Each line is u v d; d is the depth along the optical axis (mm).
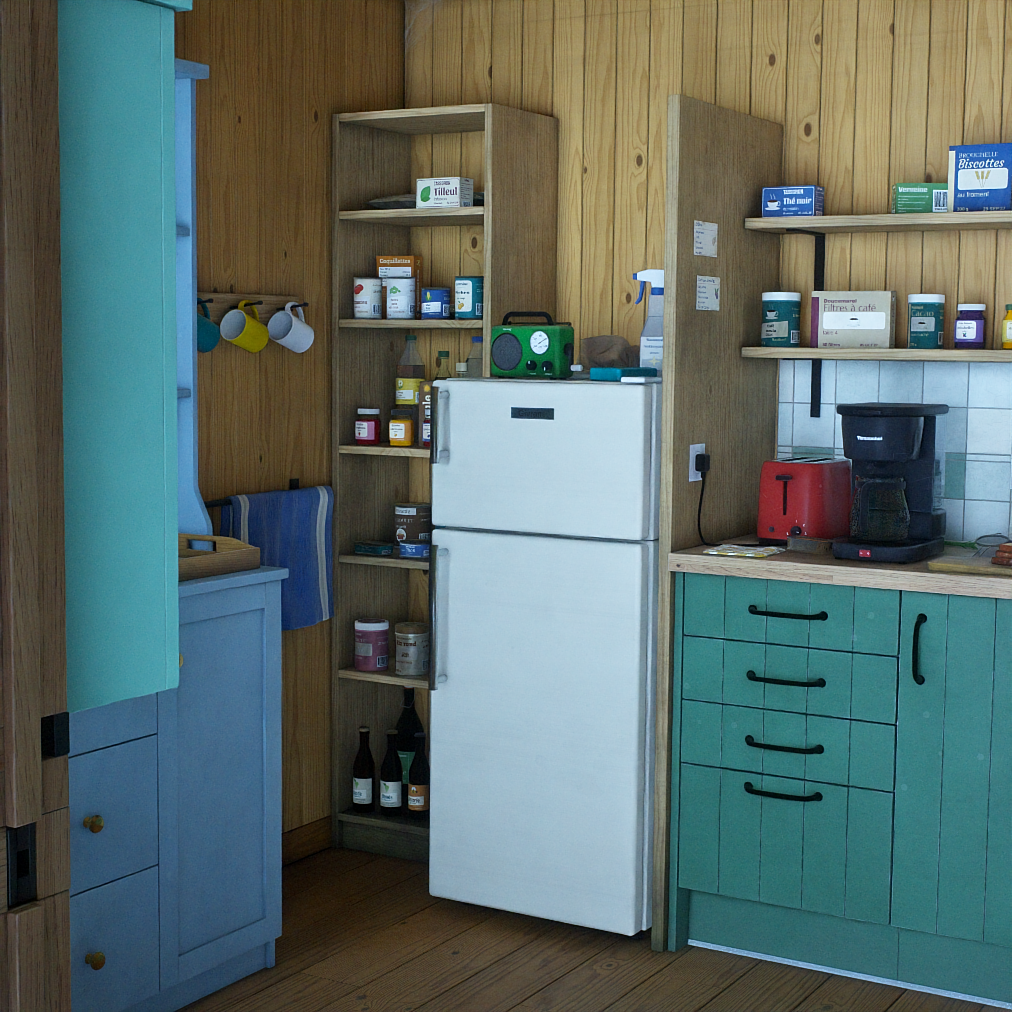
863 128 4156
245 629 3639
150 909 3422
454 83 4721
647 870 3950
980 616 3516
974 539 4097
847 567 3609
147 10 1638
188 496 3812
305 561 4378
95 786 3269
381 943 3965
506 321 4149
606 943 3982
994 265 4025
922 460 3753
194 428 3796
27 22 1381
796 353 4032
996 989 3625
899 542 3688
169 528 1706
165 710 3426
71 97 1560
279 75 4332
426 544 4555
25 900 1463
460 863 4124
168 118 1671
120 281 1628
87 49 1574
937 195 3959
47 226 1428
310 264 4486
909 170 4108
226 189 4184
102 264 1606
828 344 4059
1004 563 3524
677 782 3891
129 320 1641
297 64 4392
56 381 1447
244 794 3669
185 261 3765
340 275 4556
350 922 4106
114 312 1623
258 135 4275
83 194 1580
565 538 3929
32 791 1434
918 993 3695
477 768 4079
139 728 3364
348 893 4322
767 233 4208
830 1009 3601
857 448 3668
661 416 3824
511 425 3960
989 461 4067
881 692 3634
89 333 1597
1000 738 3514
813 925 3822
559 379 4067
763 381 4240
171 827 3462
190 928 3542
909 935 3712
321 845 4676
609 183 4508
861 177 4168
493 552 4011
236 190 4216
